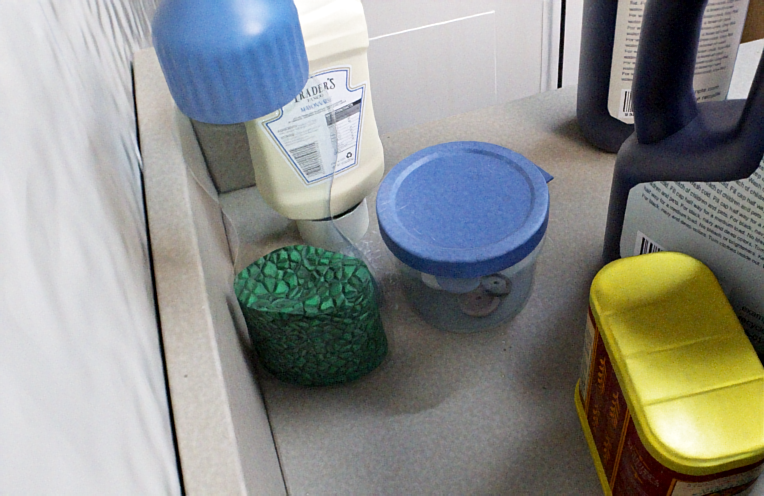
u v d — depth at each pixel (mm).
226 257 403
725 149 313
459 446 351
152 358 253
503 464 345
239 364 315
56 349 161
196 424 244
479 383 374
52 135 206
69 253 192
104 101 296
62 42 247
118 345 214
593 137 483
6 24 187
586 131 488
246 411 290
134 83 390
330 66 353
